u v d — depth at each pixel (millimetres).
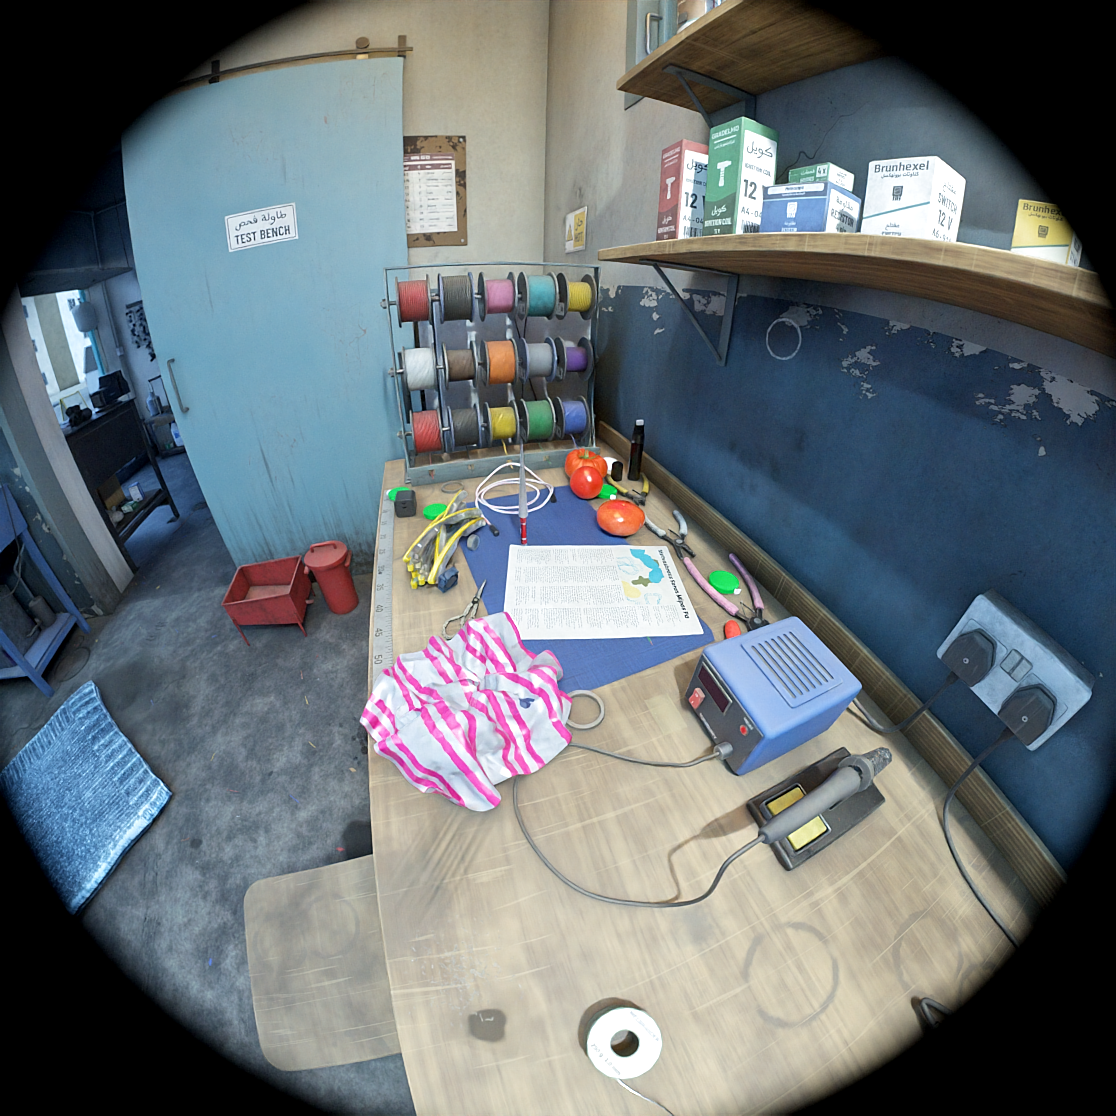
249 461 1410
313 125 827
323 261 1117
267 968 346
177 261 905
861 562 461
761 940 240
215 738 1113
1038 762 235
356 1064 464
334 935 410
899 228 221
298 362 1283
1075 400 187
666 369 815
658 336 814
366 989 356
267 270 1060
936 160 164
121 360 2909
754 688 356
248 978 565
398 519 772
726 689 367
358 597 1768
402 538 718
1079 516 203
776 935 242
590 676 482
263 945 371
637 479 932
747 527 675
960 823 286
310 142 860
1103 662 182
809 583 556
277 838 892
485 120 1019
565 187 1064
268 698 1283
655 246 440
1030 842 213
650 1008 205
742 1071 154
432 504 795
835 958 215
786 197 307
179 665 1340
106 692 1153
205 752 1062
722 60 302
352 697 1332
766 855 302
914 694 394
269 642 1505
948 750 327
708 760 390
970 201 211
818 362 464
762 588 625
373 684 457
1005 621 257
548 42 867
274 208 948
